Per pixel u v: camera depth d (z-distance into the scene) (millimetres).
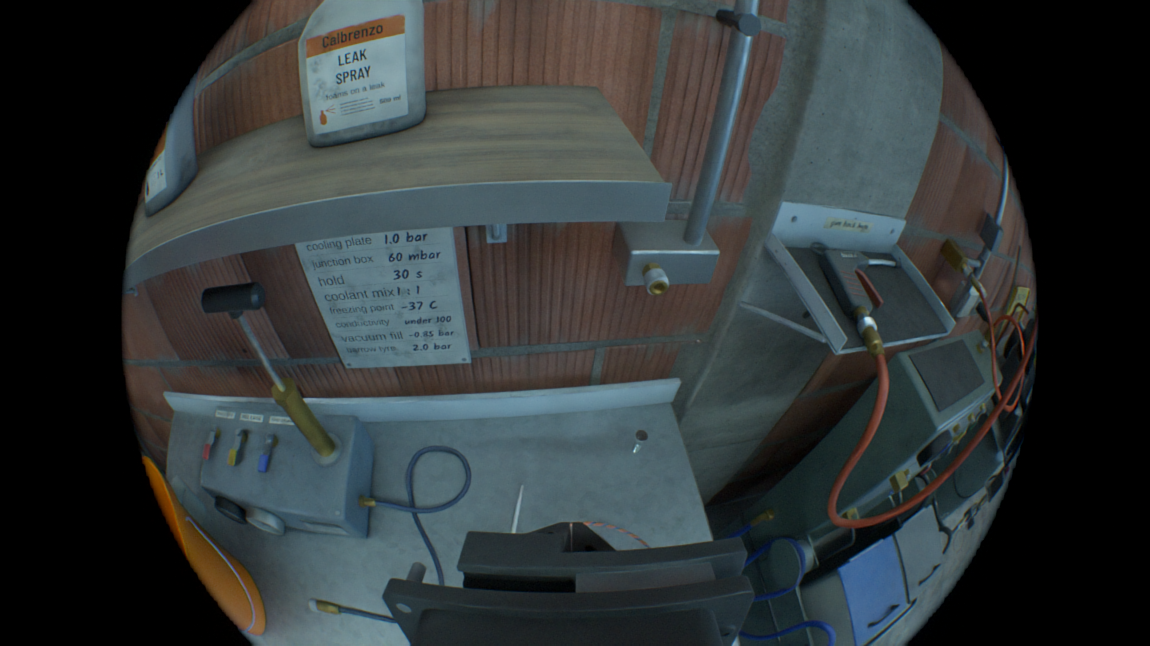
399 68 232
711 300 635
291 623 377
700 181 421
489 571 110
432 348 608
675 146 442
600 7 317
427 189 205
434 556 521
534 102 323
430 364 633
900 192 492
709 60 367
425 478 614
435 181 217
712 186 417
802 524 755
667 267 476
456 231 481
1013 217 582
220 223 180
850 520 469
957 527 687
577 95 346
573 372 712
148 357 488
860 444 388
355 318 540
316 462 499
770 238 518
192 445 537
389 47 216
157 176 176
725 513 1465
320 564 475
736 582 96
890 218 520
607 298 597
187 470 492
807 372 814
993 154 430
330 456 502
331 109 231
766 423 955
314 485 474
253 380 601
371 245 463
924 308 480
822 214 502
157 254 169
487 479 627
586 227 506
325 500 463
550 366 691
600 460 669
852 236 539
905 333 435
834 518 479
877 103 381
